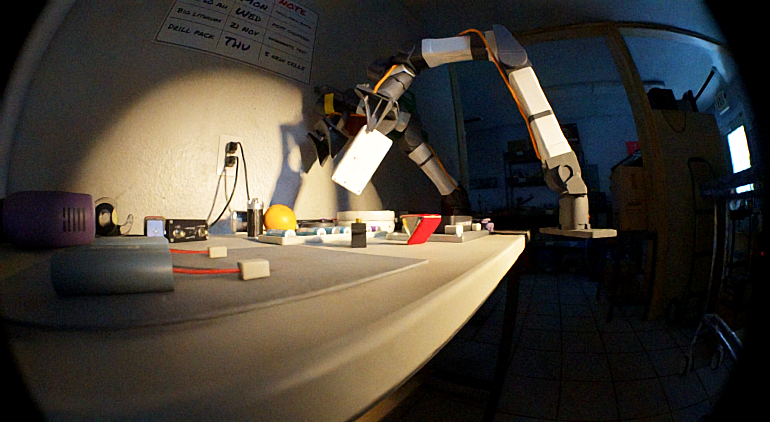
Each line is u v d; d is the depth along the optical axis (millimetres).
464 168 2002
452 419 693
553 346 1066
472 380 668
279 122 719
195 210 519
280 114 720
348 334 67
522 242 379
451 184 819
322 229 395
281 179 730
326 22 853
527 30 1436
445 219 391
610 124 2488
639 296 990
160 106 419
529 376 861
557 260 3154
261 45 633
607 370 649
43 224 74
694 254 524
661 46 673
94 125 271
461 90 2741
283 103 727
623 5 615
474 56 457
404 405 817
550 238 2858
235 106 597
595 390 566
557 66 1821
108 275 52
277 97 707
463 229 425
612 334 931
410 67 543
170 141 456
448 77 1945
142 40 322
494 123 3717
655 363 456
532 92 379
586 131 2803
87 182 274
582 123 2835
